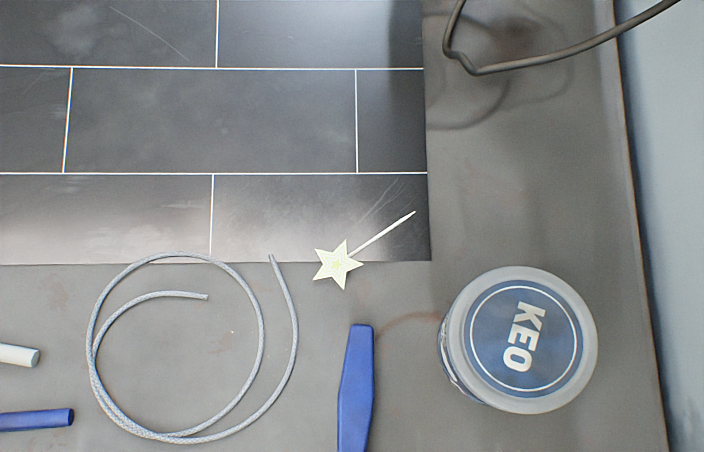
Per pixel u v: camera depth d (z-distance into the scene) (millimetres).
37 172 491
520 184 497
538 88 516
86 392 454
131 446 446
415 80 515
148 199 487
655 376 464
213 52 517
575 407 458
